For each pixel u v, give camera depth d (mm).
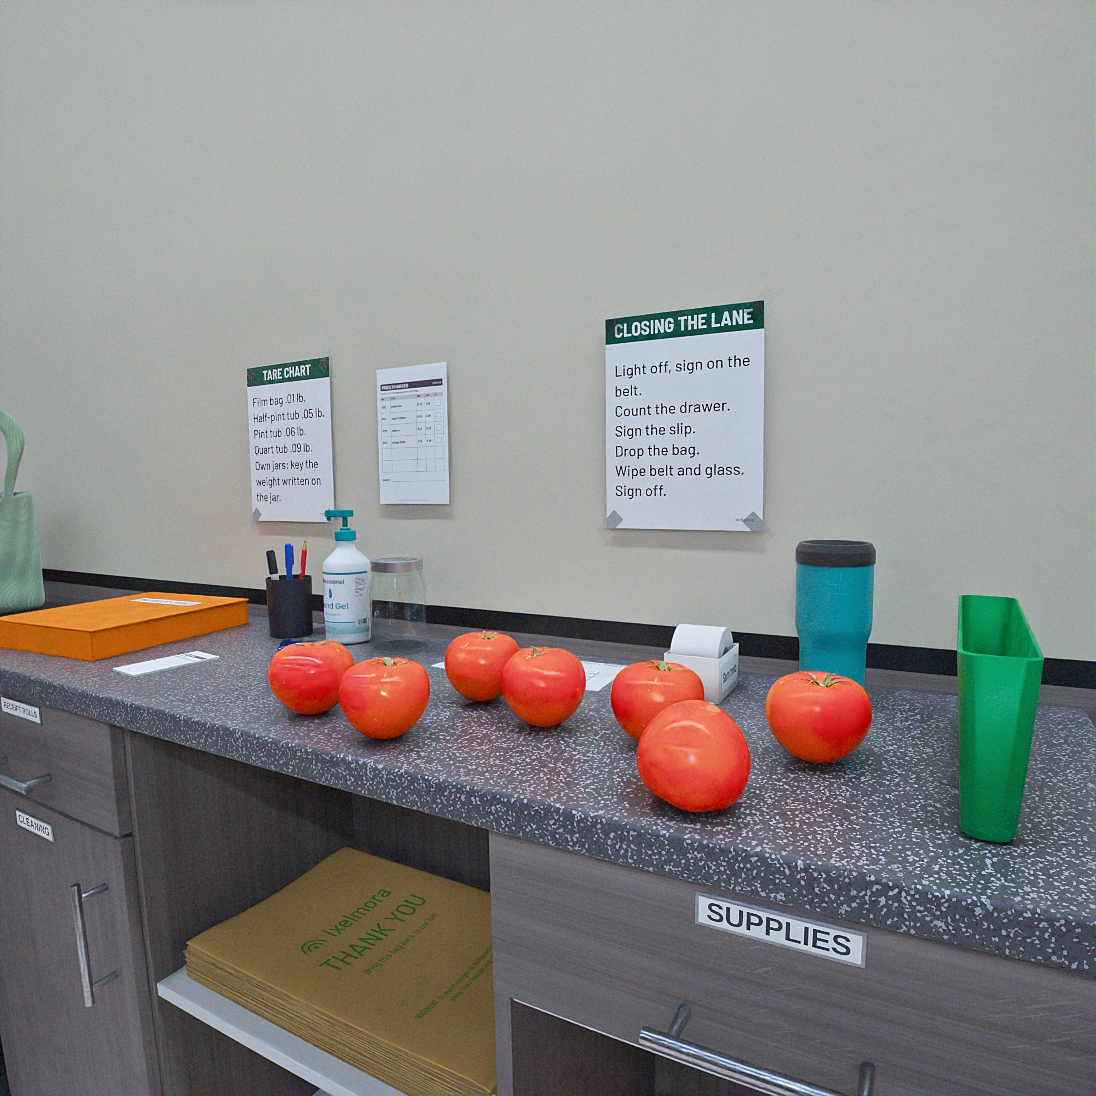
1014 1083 413
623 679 638
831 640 731
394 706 641
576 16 934
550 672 674
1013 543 751
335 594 1066
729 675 803
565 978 565
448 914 983
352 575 1067
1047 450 728
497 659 755
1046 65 695
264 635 1150
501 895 588
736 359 869
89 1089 988
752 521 877
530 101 977
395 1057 735
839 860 445
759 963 486
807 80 806
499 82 998
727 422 881
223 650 1045
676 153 887
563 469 1003
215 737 718
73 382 1582
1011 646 623
